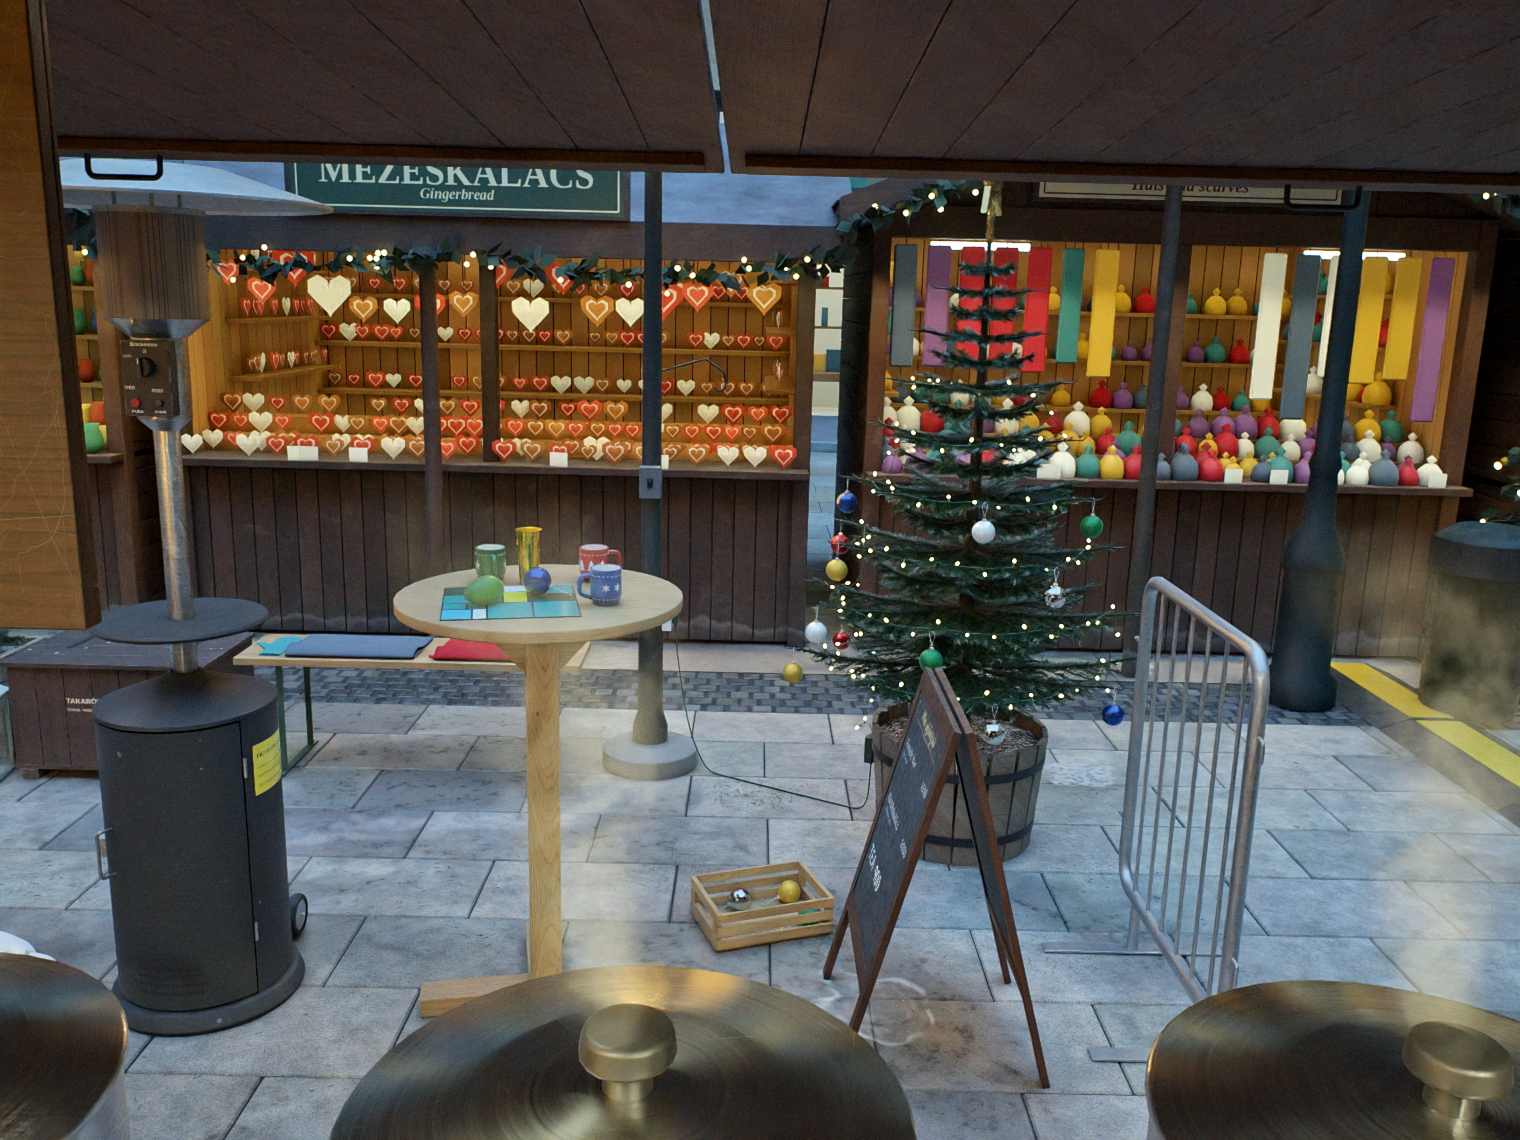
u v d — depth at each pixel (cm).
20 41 61.5
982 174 170.2
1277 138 148.7
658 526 470.9
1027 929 370.0
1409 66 114.3
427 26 109.0
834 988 335.3
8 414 65.5
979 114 140.2
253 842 309.7
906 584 406.8
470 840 420.0
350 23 108.7
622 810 447.7
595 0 100.2
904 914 377.0
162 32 113.2
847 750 512.9
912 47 112.0
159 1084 288.1
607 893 385.3
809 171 171.3
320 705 552.0
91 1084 58.2
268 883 316.1
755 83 127.3
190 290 285.9
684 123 148.5
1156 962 352.9
